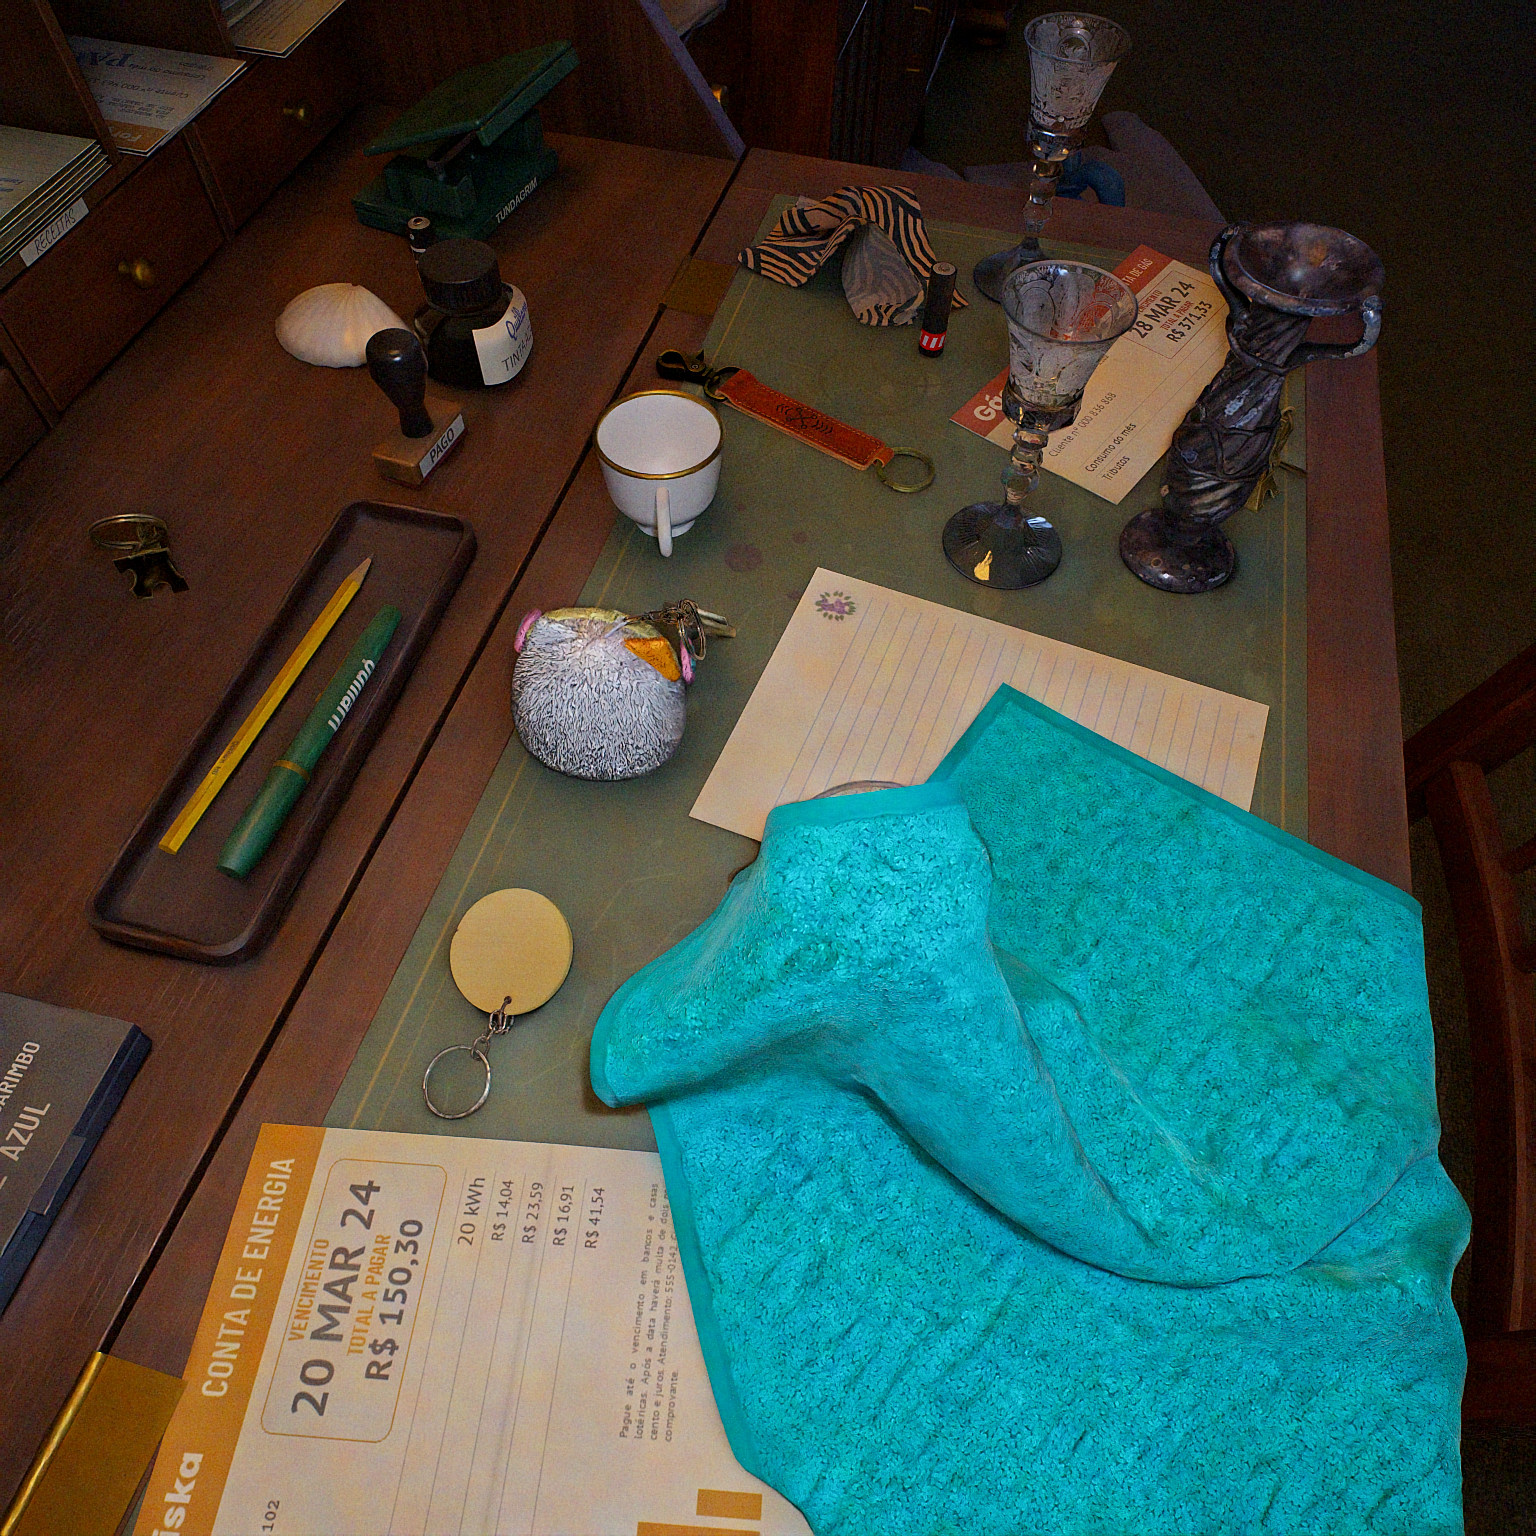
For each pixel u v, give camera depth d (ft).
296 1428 1.060
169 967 1.322
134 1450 1.050
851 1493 1.015
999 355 2.006
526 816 1.448
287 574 1.676
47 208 1.730
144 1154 1.202
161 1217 1.166
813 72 3.738
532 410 1.895
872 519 1.766
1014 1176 1.003
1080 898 1.384
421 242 1.924
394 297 2.067
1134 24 8.259
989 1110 0.961
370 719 1.473
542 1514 1.022
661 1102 1.199
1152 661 1.615
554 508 1.776
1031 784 1.481
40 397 1.807
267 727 1.502
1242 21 8.316
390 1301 1.120
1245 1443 1.066
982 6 7.792
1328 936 1.366
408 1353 1.094
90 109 1.776
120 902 1.351
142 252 1.946
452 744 1.508
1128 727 1.545
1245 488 1.557
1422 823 4.412
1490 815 2.115
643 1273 1.140
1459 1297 3.450
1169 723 1.550
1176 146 7.288
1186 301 2.100
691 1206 1.171
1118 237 2.224
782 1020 0.940
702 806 1.457
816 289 2.106
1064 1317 1.092
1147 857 1.421
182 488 1.775
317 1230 1.158
